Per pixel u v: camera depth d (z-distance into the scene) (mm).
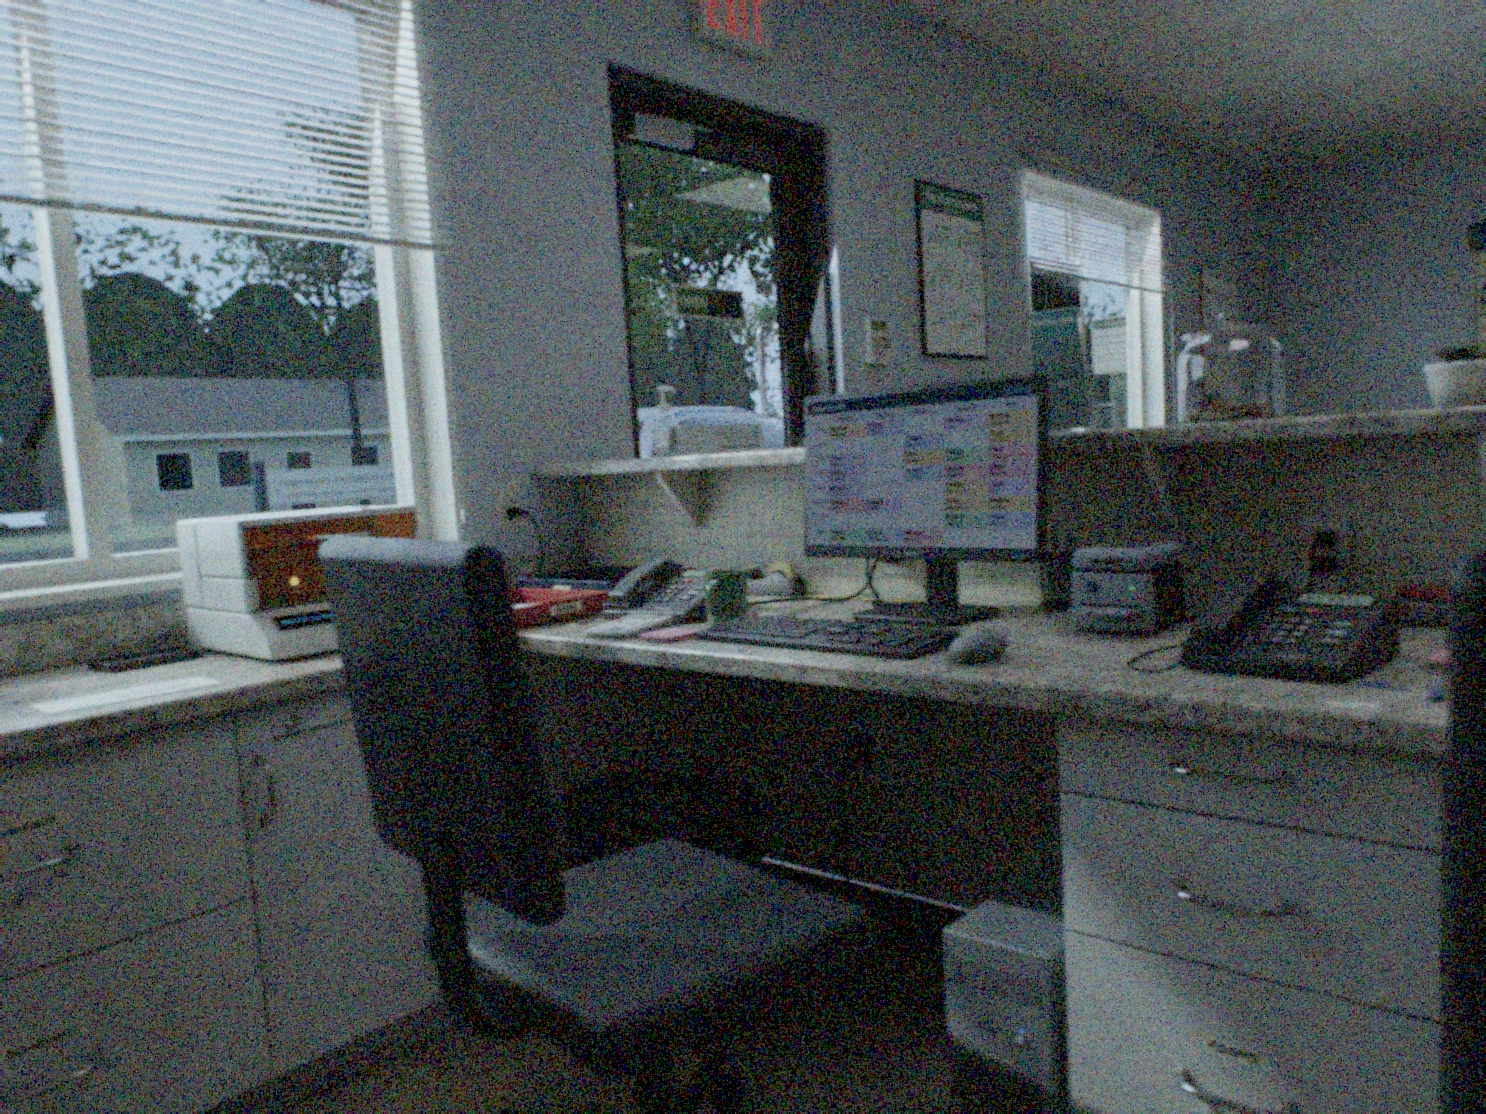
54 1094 1582
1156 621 1697
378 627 1313
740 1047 2031
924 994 2186
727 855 2066
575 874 1676
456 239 2671
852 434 2056
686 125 3346
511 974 1374
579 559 2951
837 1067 1946
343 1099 1940
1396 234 6854
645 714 2412
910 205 4136
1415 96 5658
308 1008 1874
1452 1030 651
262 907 1803
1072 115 5125
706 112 3401
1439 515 1682
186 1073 1718
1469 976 627
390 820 1424
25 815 1547
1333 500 1775
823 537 2112
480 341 2729
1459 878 623
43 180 1988
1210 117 5813
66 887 1588
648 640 1925
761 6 3415
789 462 2312
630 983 1315
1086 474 2039
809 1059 1977
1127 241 5534
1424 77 5346
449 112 2649
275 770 1814
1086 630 1764
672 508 2749
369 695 1384
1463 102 5823
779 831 2641
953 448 1904
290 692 1795
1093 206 5544
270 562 1991
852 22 3842
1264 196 7232
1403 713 1165
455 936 1303
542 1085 1946
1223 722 1265
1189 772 1329
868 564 2253
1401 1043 1244
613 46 3030
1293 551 1823
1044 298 5025
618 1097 1895
